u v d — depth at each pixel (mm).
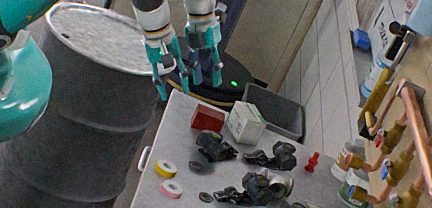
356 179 2187
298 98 4205
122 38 3036
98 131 2882
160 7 1809
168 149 2075
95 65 2771
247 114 2259
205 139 2094
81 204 3027
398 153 1858
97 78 2790
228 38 4254
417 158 1726
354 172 2192
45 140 2911
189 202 1905
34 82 1970
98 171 2976
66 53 2792
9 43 1724
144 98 2900
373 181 1953
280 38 4895
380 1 3248
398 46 2095
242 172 2129
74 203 3013
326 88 3635
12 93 1876
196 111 2225
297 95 4267
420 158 1555
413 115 1709
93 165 2952
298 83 4383
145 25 1815
